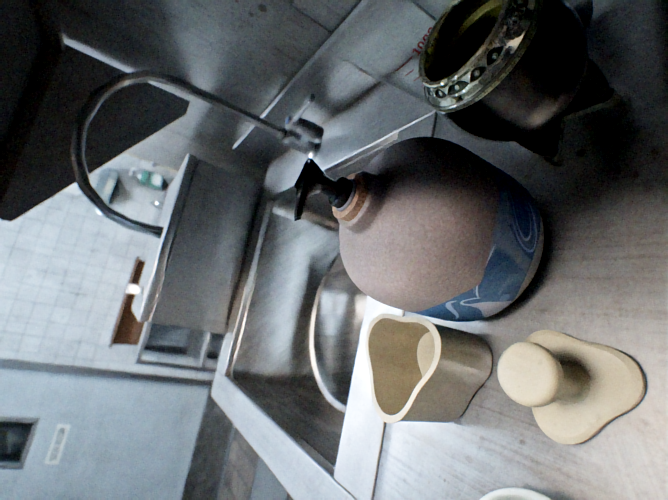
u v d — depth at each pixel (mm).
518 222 231
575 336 230
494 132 231
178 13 524
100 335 2422
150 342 2571
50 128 625
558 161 262
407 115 462
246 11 494
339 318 794
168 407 2659
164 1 508
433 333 250
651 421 189
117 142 675
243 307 830
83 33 614
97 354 2408
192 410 2741
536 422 236
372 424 363
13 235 2227
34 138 613
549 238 262
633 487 188
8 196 591
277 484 2084
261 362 843
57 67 636
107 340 2441
